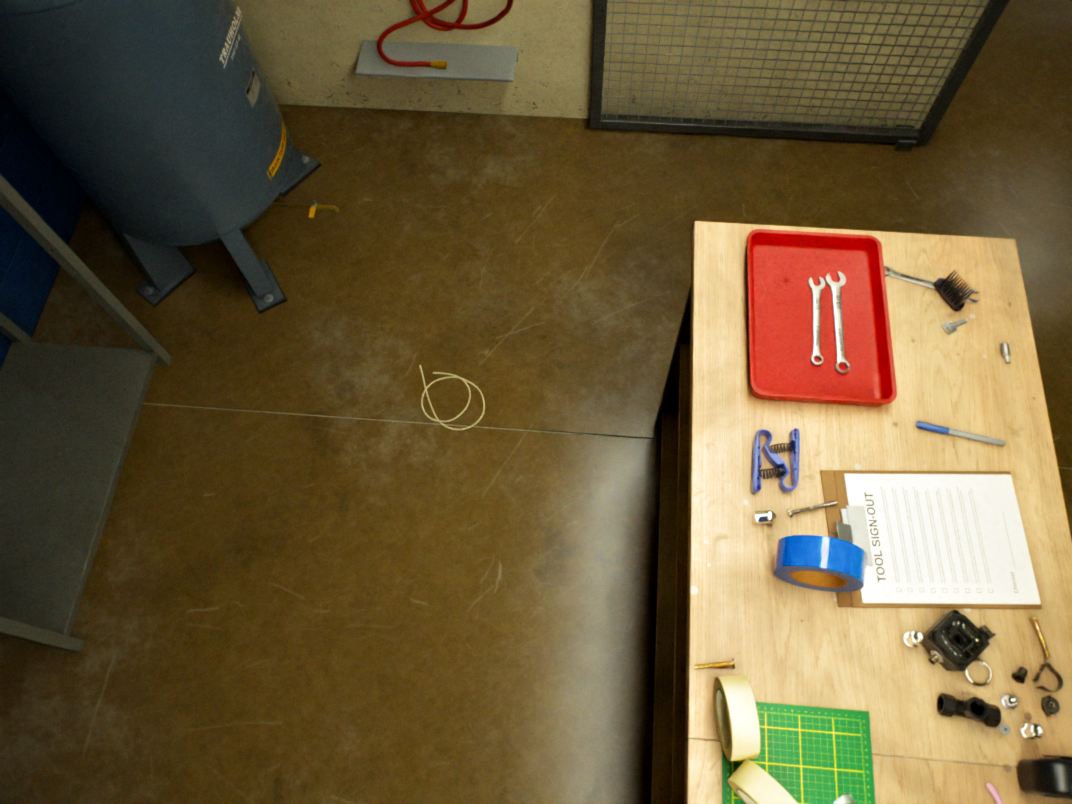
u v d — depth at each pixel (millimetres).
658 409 2378
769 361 1469
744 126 2858
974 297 1518
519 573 2277
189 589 2280
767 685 1243
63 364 2474
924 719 1218
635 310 2622
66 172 2745
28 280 2597
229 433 2475
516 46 2692
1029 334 1483
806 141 2894
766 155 2872
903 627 1274
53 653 2215
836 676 1246
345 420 2484
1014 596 1285
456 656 2188
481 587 2264
